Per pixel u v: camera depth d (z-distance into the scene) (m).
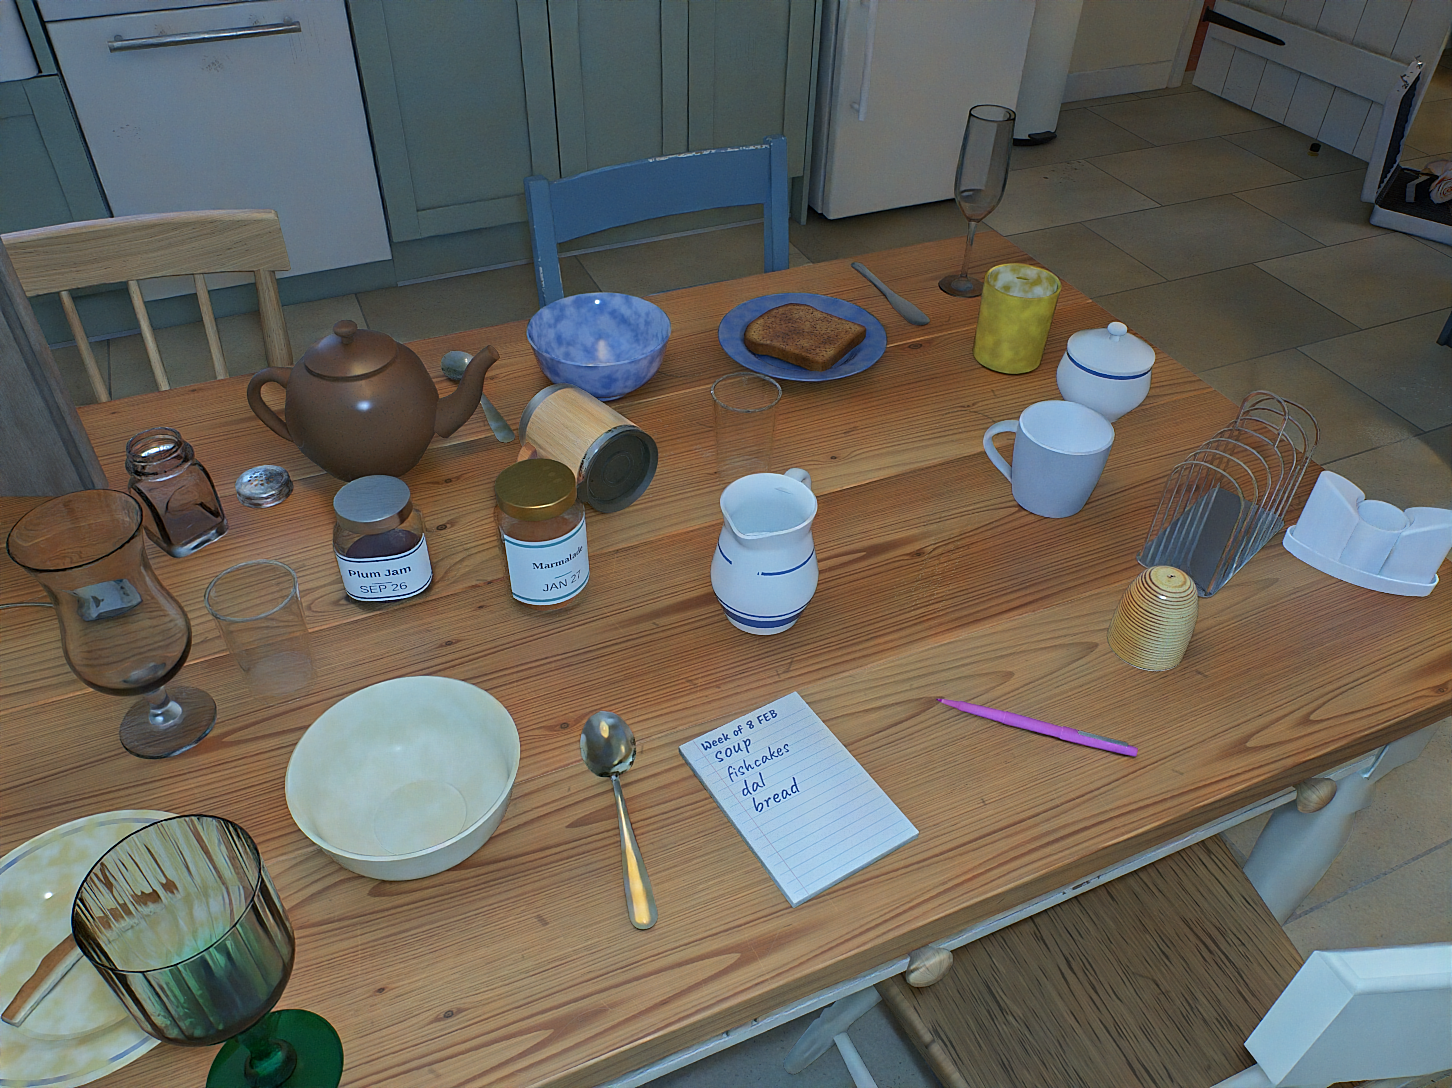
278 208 2.596
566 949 0.692
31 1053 0.618
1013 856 0.750
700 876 0.733
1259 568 0.979
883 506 1.034
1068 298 1.348
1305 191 3.509
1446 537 0.911
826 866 0.733
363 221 2.698
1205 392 1.195
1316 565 0.975
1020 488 1.023
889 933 0.705
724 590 0.873
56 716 0.823
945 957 0.770
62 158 2.341
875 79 2.939
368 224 2.708
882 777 0.798
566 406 1.002
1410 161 3.728
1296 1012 0.487
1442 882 1.607
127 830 0.728
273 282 1.257
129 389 2.511
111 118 2.337
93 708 0.829
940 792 0.789
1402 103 3.247
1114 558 0.985
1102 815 0.776
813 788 0.780
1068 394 1.130
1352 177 3.607
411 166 2.667
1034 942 1.036
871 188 3.151
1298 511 1.041
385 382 0.982
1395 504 2.287
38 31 2.184
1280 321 2.863
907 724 0.835
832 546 0.989
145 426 1.106
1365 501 0.955
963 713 0.845
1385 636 0.917
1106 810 0.780
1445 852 1.646
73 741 0.806
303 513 1.008
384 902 0.713
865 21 2.823
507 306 2.831
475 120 2.662
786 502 0.885
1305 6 3.733
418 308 2.815
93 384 1.264
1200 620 0.927
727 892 0.725
